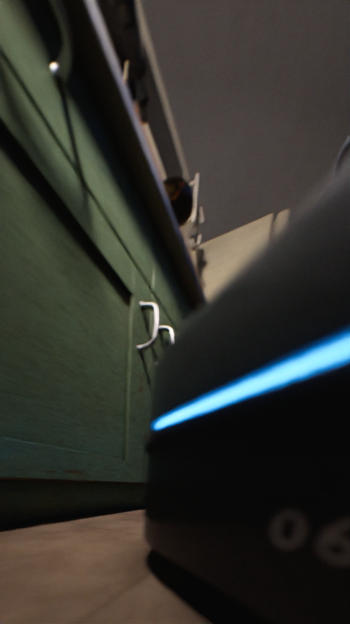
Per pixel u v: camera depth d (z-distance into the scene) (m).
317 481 0.072
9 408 0.289
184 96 0.917
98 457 0.434
